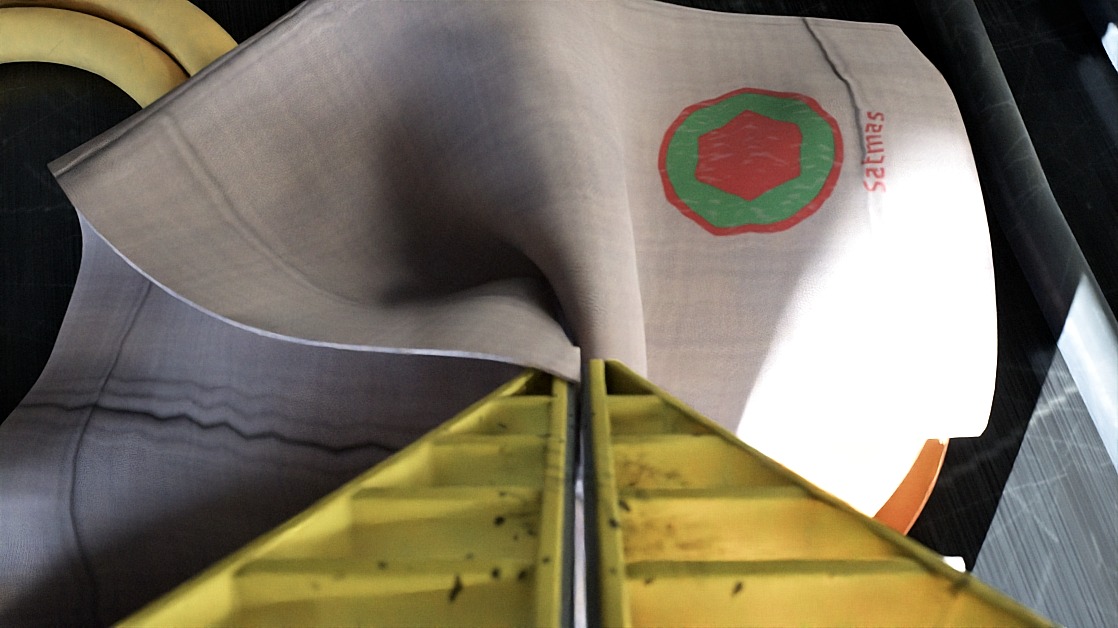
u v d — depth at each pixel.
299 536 0.068
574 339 0.125
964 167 0.158
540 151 0.131
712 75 0.177
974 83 0.200
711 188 0.160
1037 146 0.206
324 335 0.118
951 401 0.143
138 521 0.175
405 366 0.157
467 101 0.146
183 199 0.153
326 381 0.157
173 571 0.182
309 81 0.164
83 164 0.151
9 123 0.254
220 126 0.159
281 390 0.158
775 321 0.149
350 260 0.160
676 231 0.157
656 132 0.168
